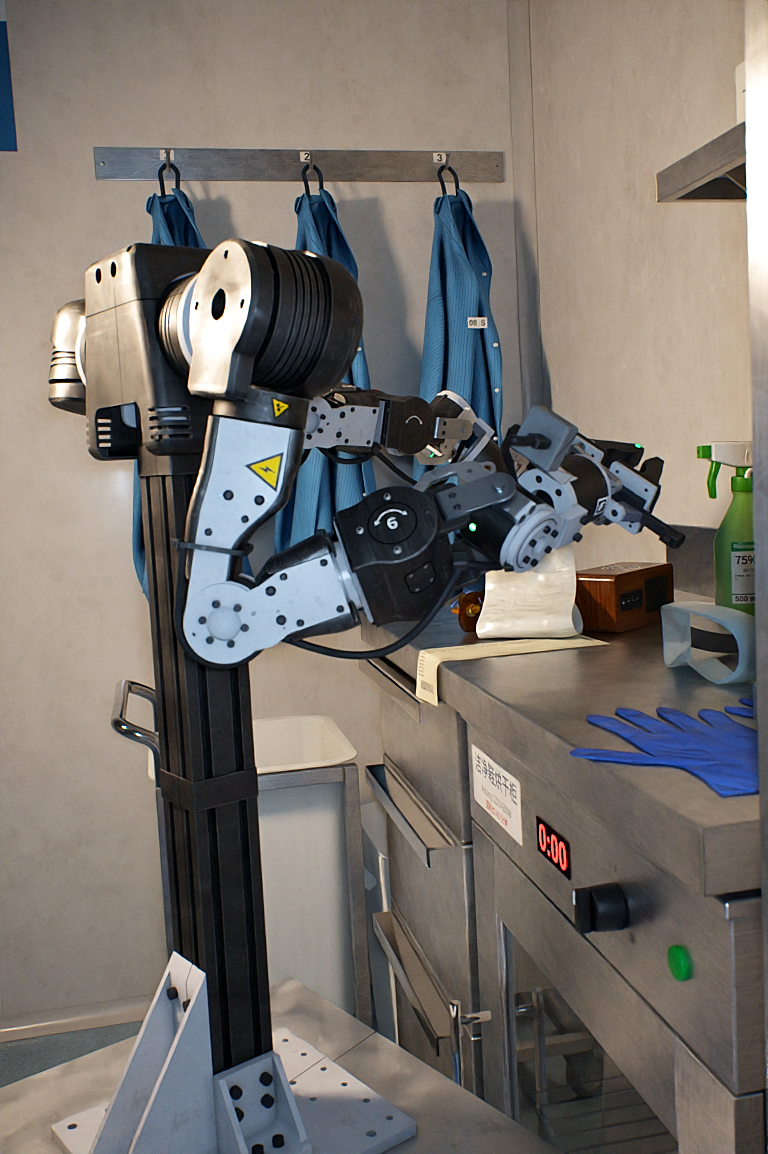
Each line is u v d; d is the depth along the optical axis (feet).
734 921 2.069
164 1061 3.119
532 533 2.521
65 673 6.823
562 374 6.883
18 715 6.782
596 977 2.765
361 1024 3.761
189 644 2.501
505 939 3.601
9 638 6.735
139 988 7.082
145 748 6.966
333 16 6.854
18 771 6.809
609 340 6.163
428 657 3.906
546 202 6.943
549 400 7.133
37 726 6.812
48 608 6.770
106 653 6.866
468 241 6.868
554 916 3.042
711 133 4.940
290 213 6.893
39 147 6.545
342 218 6.966
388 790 4.689
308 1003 3.928
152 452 2.751
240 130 6.787
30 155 6.538
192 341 2.565
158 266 2.731
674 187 3.572
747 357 4.775
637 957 2.505
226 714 2.992
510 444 2.432
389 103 6.973
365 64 6.921
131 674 6.910
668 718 2.787
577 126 6.388
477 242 6.885
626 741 2.609
